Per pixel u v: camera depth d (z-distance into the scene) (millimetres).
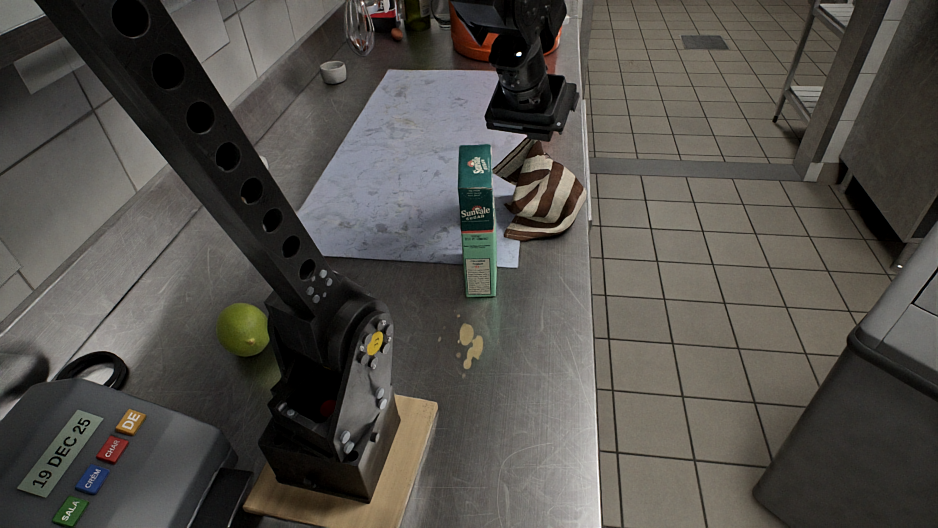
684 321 1831
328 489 493
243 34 1011
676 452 1474
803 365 1671
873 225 2171
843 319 1804
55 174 636
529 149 779
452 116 1093
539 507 491
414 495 505
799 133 2758
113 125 719
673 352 1736
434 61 1329
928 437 927
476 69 1278
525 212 775
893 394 945
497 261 749
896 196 1923
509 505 494
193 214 870
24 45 322
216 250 800
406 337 654
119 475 436
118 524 415
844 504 1135
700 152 2659
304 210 865
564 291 701
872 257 2028
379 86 1225
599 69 3497
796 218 2229
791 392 1600
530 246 773
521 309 680
